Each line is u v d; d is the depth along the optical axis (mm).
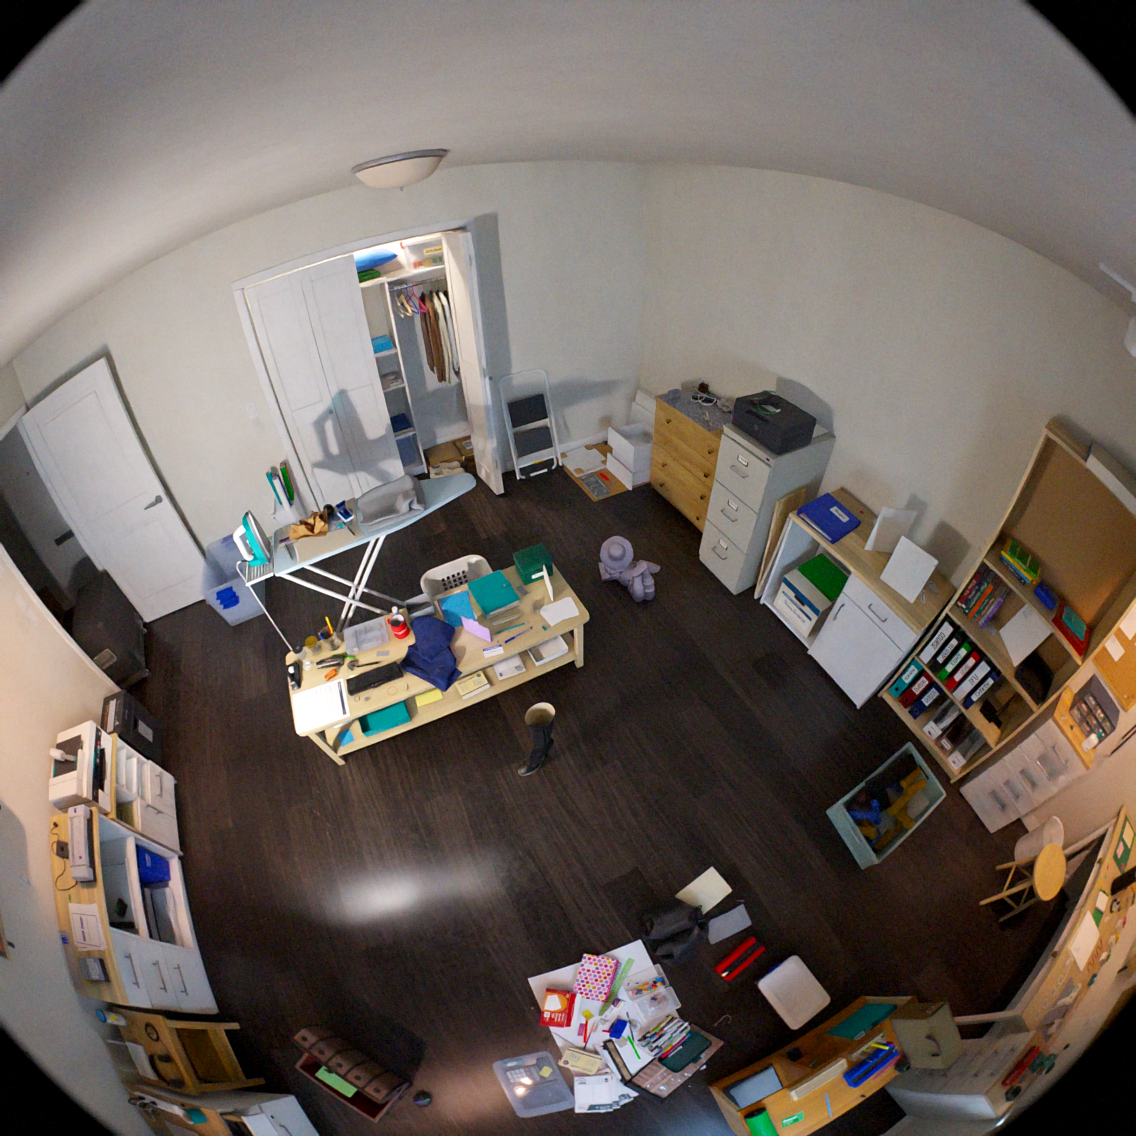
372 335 3341
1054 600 1167
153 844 1418
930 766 1853
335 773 2118
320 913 1563
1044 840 1163
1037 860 930
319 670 2066
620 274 3216
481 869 1788
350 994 1277
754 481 2333
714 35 244
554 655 2451
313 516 2093
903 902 1364
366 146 864
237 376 2412
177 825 1758
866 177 1071
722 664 2514
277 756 2163
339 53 233
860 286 1763
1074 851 890
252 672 2563
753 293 2442
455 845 1872
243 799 1951
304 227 2050
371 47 242
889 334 1743
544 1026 1231
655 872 1741
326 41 193
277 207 1869
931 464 1803
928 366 1613
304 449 3008
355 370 2857
